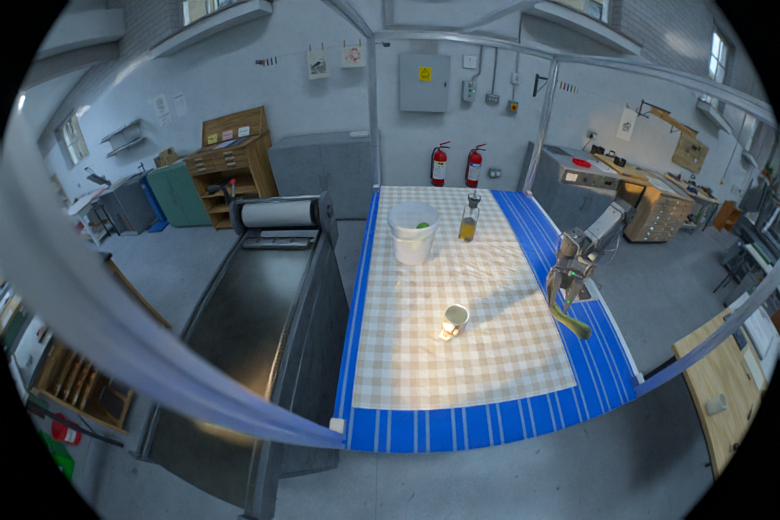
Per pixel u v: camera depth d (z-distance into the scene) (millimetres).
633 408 850
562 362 588
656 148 2000
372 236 1100
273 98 2013
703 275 1574
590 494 537
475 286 860
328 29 1598
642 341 1218
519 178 2603
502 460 863
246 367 556
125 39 1039
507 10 409
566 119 2048
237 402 141
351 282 1919
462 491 759
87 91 1215
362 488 797
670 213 1771
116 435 586
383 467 894
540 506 591
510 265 937
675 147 1886
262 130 2102
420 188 1452
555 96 1900
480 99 2037
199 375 108
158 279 1852
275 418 192
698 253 1933
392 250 1023
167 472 586
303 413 604
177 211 2381
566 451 806
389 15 1482
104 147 1933
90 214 2799
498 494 711
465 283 874
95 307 50
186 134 2134
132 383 57
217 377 125
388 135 2336
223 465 327
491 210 1264
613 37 1122
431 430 488
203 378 111
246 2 1135
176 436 343
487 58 1750
